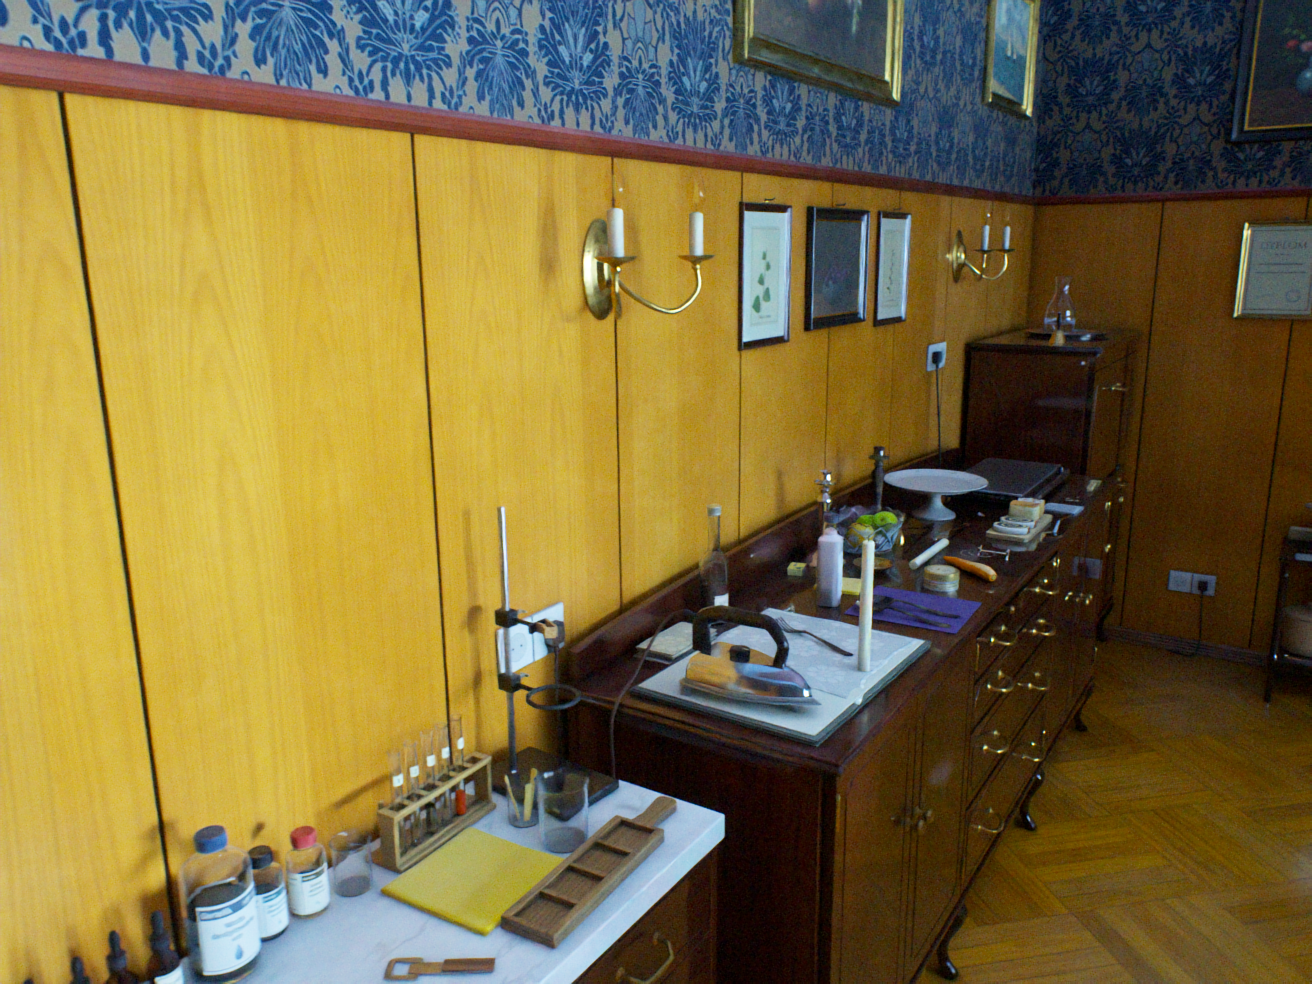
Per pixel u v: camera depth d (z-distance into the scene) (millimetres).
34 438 1054
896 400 3154
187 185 1159
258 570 1299
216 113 1178
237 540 1268
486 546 1654
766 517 2495
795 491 2617
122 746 1174
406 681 1540
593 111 1780
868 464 3021
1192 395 4066
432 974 1214
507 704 1649
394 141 1399
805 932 1655
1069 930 2540
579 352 1798
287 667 1354
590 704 1782
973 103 3486
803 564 2456
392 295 1428
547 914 1304
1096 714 3706
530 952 1250
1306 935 2513
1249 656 4128
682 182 2008
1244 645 4143
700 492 2212
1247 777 3258
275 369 1284
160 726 1211
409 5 1416
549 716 1851
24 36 1019
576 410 1811
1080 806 3100
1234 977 2372
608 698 1768
